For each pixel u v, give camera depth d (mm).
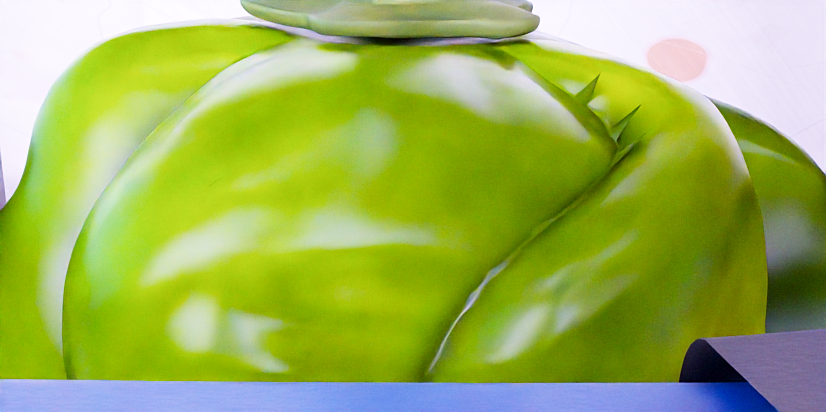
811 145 241
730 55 232
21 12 252
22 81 263
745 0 225
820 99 235
